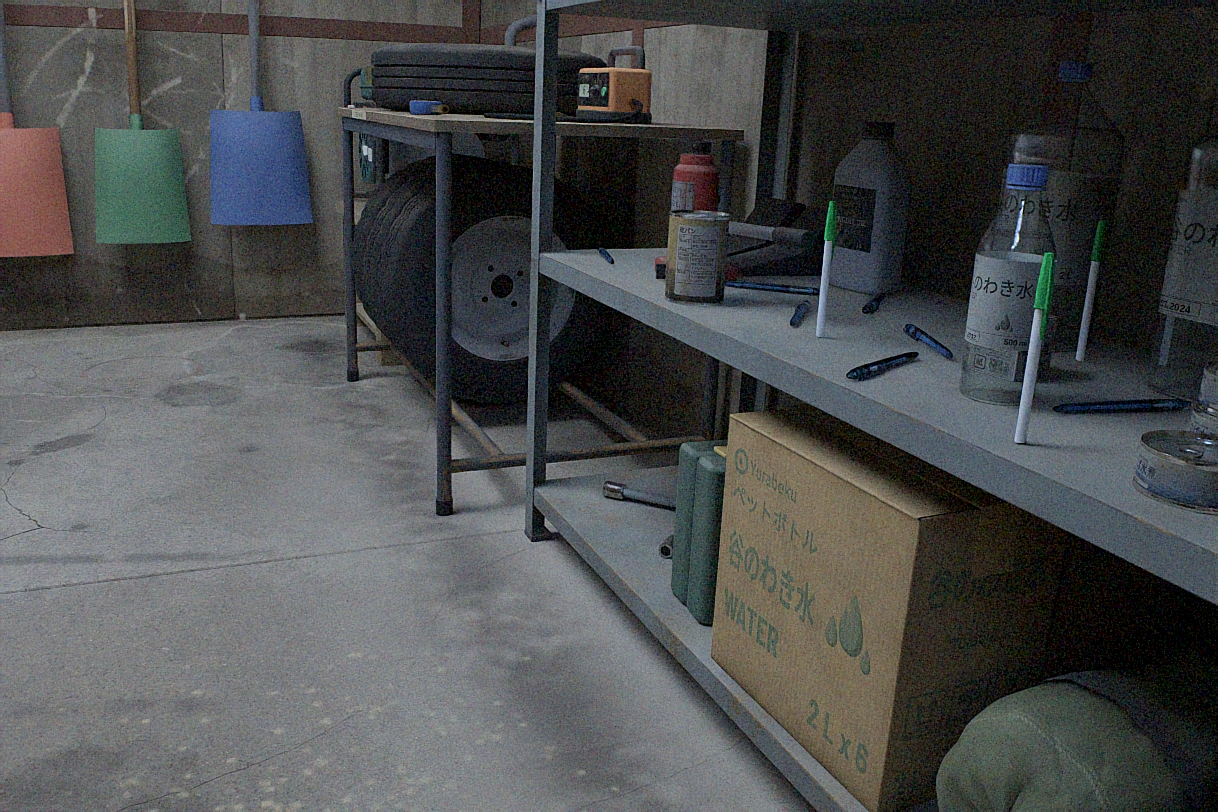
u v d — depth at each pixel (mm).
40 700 1255
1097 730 799
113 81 3029
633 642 1469
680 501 1353
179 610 1495
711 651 1238
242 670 1349
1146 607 1061
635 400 2488
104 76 3016
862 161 1386
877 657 945
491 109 2145
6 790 1088
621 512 1672
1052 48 1256
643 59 1909
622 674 1385
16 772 1119
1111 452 779
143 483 1964
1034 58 1287
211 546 1710
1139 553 651
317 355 2970
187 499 1899
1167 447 696
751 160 1927
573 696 1328
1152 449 681
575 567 1698
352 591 1581
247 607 1515
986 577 934
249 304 3365
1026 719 816
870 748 965
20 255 2930
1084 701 829
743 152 1951
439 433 1839
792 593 1067
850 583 975
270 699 1288
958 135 1424
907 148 1524
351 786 1133
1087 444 796
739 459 1144
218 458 2116
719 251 1264
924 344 1120
